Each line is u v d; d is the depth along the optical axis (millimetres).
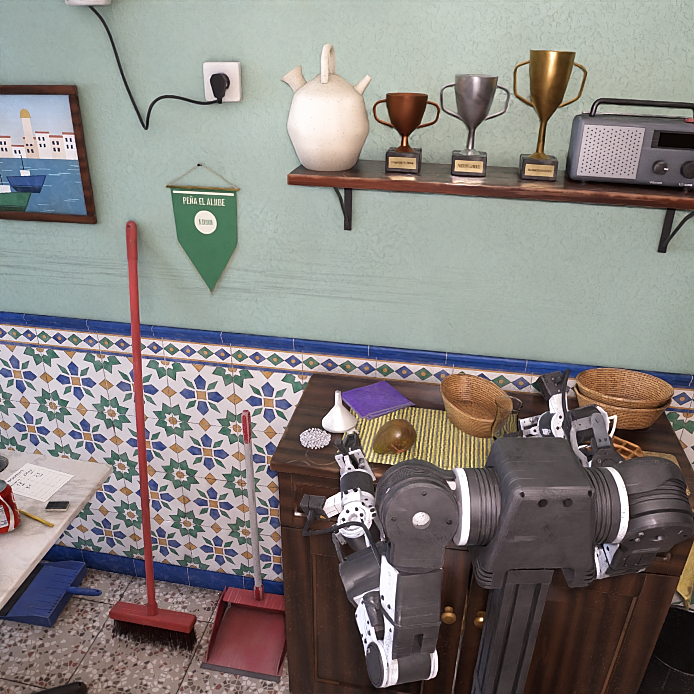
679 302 1437
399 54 1313
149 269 1643
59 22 1402
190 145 1478
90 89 1459
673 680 1594
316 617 1548
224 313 1661
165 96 1404
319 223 1508
